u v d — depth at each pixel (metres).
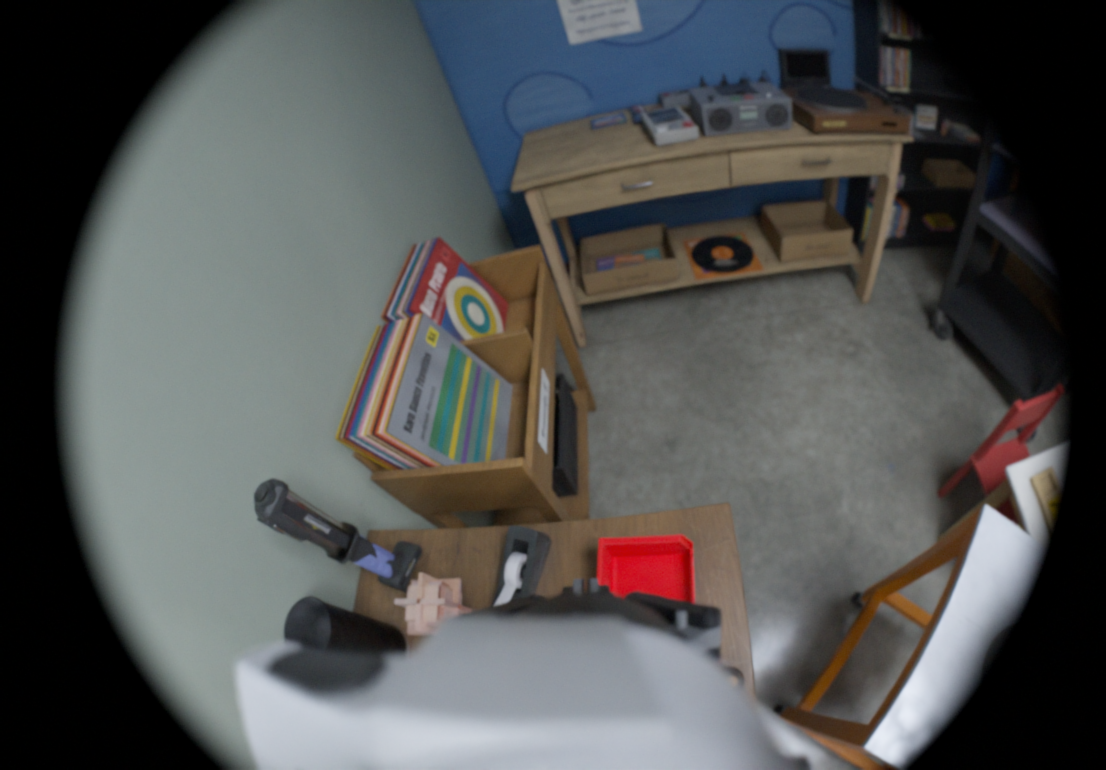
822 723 0.564
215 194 0.500
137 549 0.324
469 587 0.673
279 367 0.639
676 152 1.228
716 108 1.165
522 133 1.719
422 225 1.226
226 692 0.376
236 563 0.478
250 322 0.581
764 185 1.858
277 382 0.631
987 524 0.462
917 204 1.772
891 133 1.063
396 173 1.090
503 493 0.860
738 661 0.496
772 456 1.430
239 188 0.551
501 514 1.415
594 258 2.070
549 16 1.296
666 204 1.992
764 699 0.962
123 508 0.319
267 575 0.529
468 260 1.560
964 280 1.595
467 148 1.684
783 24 1.215
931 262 1.729
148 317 0.389
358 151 0.908
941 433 1.240
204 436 0.471
